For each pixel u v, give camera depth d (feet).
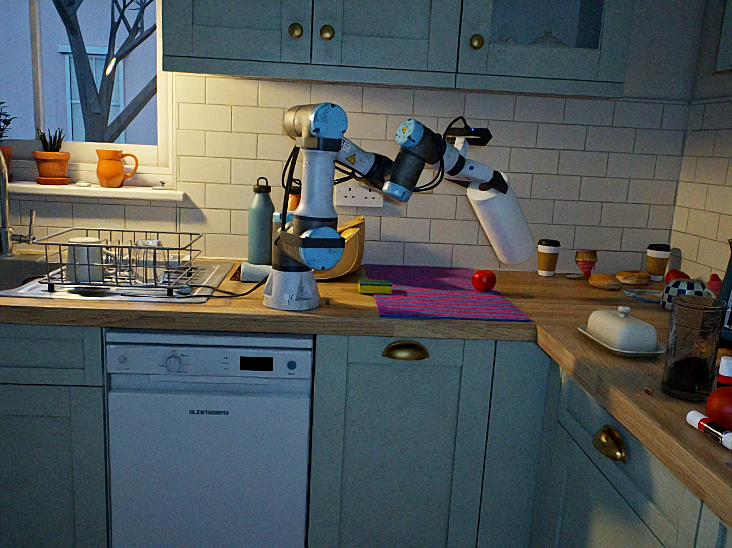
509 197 4.848
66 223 6.162
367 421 4.742
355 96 6.067
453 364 4.661
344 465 4.803
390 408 4.731
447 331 4.477
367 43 4.966
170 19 4.855
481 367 4.676
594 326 4.134
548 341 4.248
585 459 3.900
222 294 4.880
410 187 4.364
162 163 6.543
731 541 2.559
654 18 6.095
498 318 4.540
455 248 6.413
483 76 5.074
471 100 6.132
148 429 4.640
